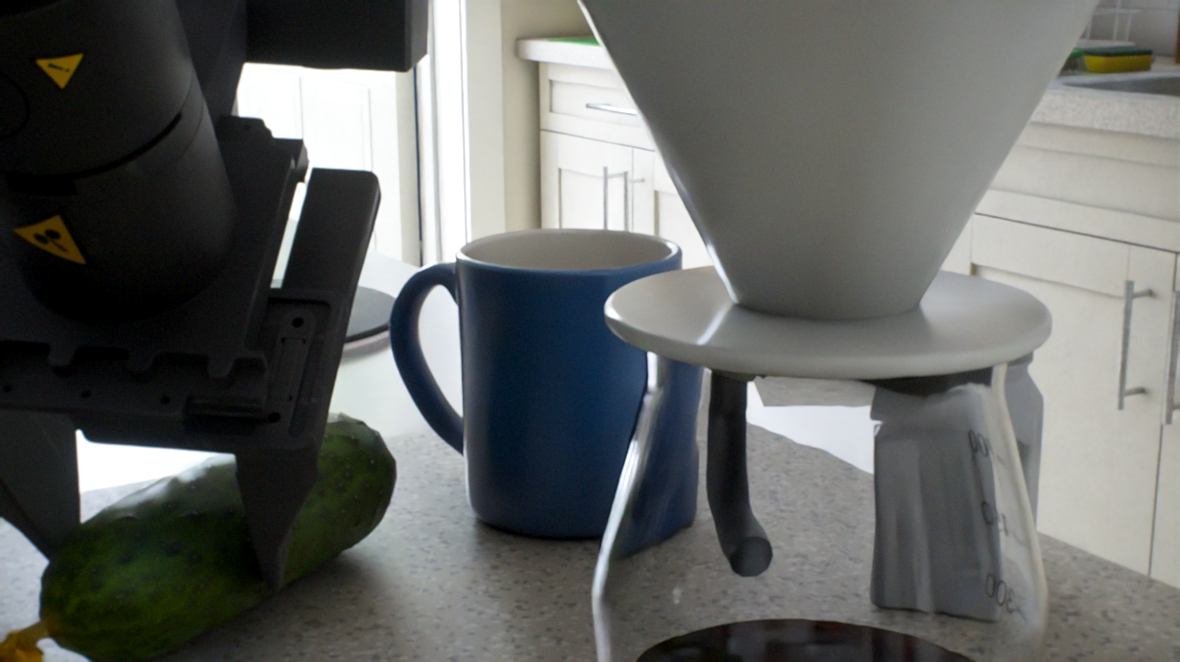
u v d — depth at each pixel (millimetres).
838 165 325
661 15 318
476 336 534
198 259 393
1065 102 2023
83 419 394
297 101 3771
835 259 341
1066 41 329
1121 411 2058
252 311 399
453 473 611
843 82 311
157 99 351
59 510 457
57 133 340
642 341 347
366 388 752
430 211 3360
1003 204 2187
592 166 3108
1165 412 1943
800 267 344
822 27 304
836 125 318
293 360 410
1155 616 478
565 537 539
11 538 548
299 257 438
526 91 3270
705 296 377
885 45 306
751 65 314
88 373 394
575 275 513
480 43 3173
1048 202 2116
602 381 524
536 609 486
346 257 438
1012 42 314
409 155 3388
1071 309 2117
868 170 325
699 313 360
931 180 331
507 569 517
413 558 527
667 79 330
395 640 466
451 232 3316
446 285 570
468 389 546
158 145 359
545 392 524
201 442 395
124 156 354
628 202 2945
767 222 339
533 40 3180
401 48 454
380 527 555
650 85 336
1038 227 2138
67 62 326
